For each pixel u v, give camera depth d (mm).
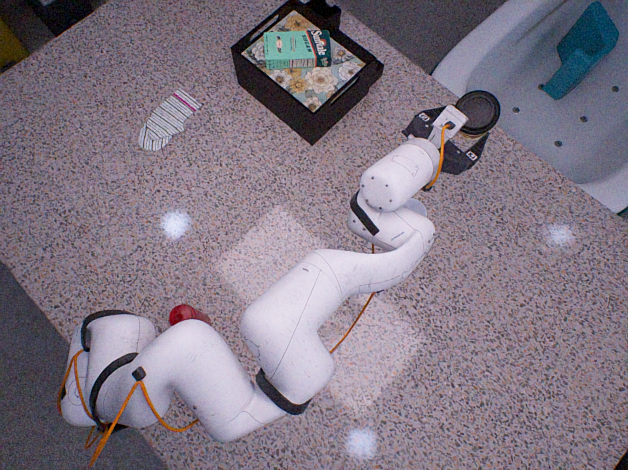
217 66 1272
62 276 1070
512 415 964
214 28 1317
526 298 1048
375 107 1224
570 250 1087
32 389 1785
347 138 1192
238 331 1025
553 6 1707
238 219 1117
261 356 518
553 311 1038
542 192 1138
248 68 1120
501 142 1186
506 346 1012
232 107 1226
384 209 628
